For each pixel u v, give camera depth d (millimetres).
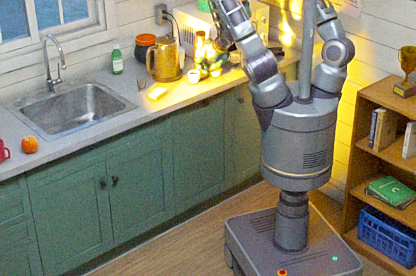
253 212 3710
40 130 3265
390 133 3458
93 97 3726
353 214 3835
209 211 4188
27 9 3435
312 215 3679
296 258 3376
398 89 3315
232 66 3872
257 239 3510
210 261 3789
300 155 3008
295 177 3070
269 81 2913
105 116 3377
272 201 4269
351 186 3692
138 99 3536
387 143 3477
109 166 3415
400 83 3328
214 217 4135
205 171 3941
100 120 3339
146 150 3544
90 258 3585
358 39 3677
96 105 3740
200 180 3944
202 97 3608
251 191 4366
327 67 3017
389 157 3401
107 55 3883
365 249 3741
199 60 3425
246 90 3898
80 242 3501
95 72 3830
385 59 3580
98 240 3583
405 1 3357
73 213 3390
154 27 4032
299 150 2995
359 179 3721
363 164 3684
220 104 3797
